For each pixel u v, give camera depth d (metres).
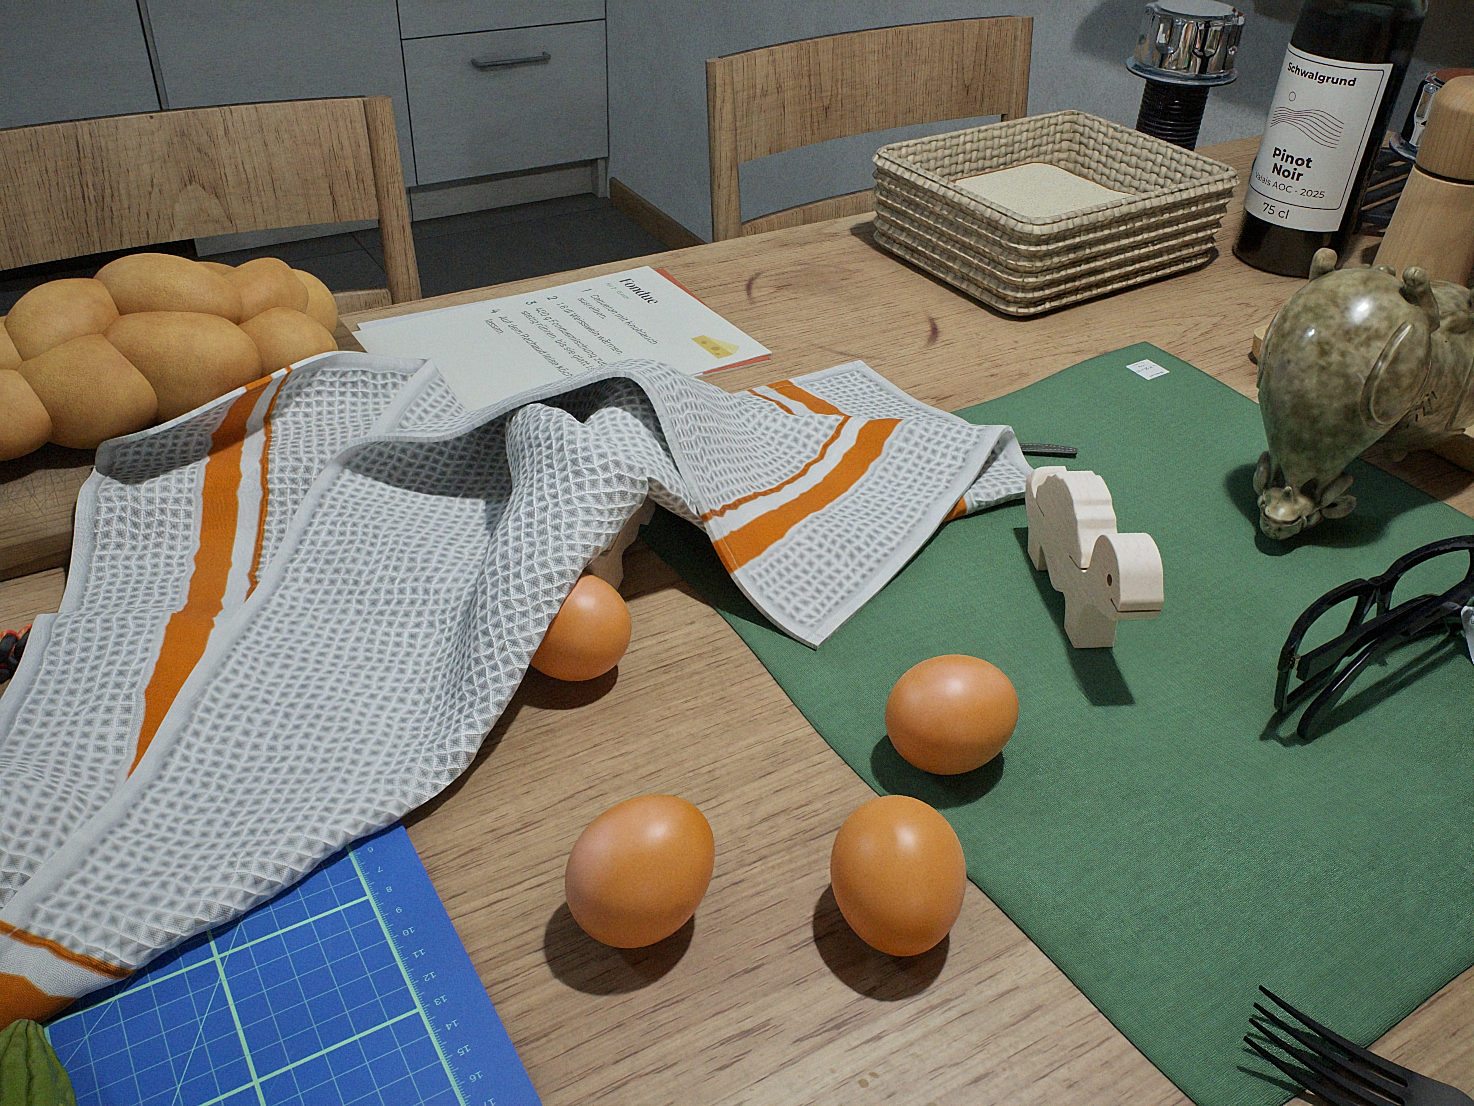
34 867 0.414
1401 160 1.086
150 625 0.519
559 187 3.002
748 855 0.462
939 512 0.625
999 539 0.629
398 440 0.611
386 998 0.405
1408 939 0.441
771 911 0.442
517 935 0.430
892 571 0.596
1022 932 0.439
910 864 0.407
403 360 0.687
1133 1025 0.410
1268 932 0.442
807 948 0.430
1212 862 0.466
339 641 0.541
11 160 0.911
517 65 2.738
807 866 0.459
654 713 0.520
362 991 0.407
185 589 0.570
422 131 2.706
